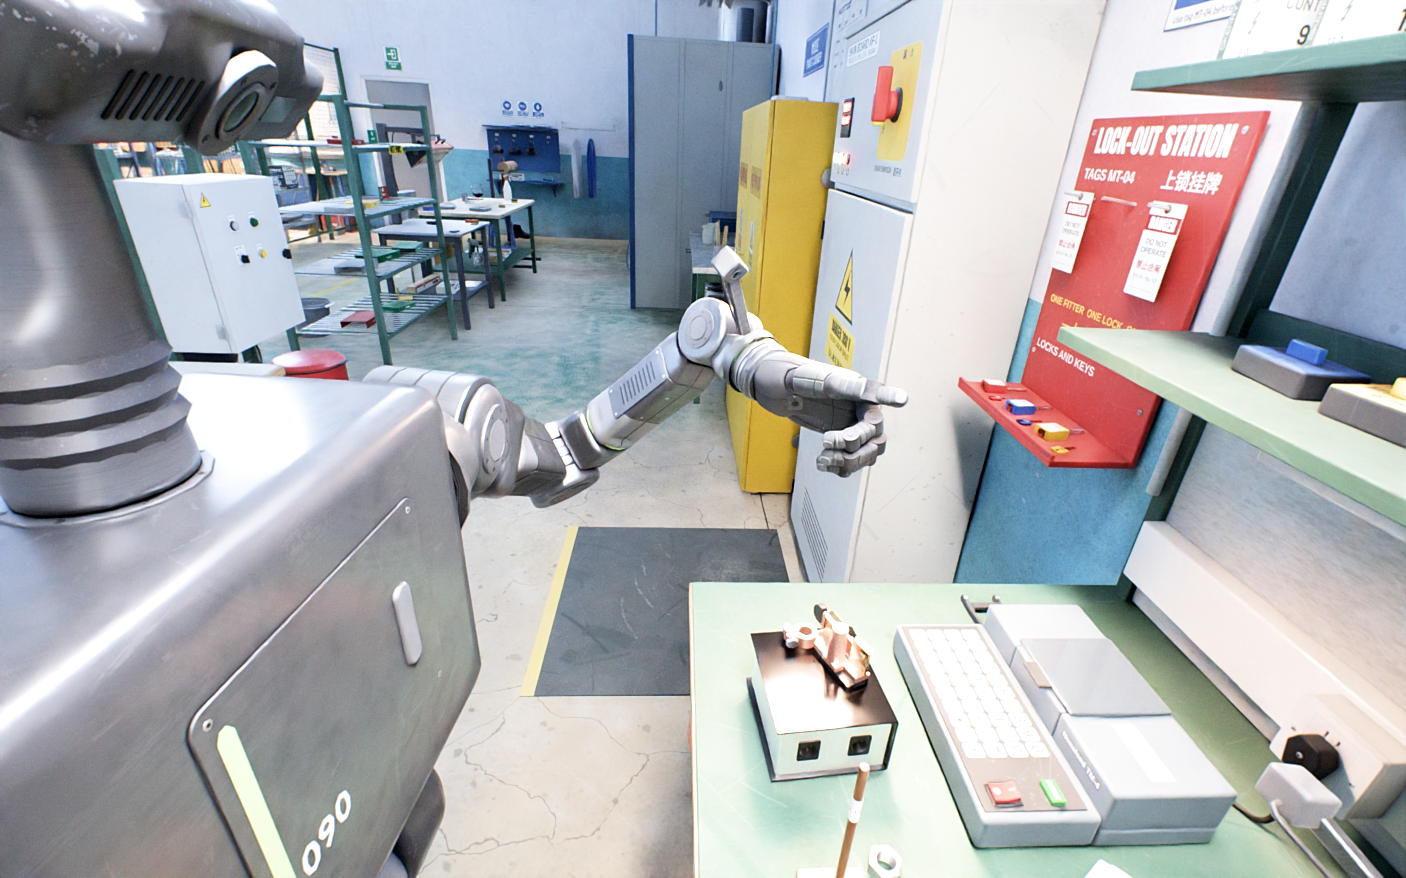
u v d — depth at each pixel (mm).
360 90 8938
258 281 2074
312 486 277
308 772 275
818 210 2398
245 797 238
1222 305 834
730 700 813
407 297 4559
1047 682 746
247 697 236
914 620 969
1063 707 722
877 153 1567
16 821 161
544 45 8820
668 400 703
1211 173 941
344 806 304
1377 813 630
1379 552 672
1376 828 670
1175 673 895
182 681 209
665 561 2461
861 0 2881
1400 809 618
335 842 299
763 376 585
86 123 159
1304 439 532
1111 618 997
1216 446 878
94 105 156
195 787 217
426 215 5694
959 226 1369
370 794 327
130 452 240
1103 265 1175
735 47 5162
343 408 341
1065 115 1283
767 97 5334
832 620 772
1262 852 666
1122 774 646
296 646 262
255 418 324
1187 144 986
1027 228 1378
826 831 663
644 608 2210
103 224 223
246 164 3255
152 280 1875
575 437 769
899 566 1769
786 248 2453
